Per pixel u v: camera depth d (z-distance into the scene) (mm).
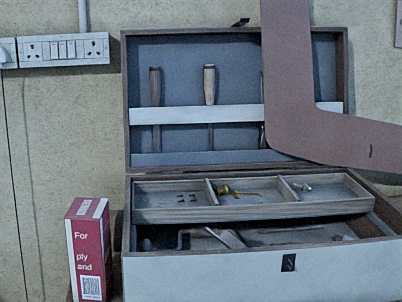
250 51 1110
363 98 1164
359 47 1123
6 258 1343
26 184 1265
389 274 736
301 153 1045
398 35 1098
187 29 1059
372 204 915
